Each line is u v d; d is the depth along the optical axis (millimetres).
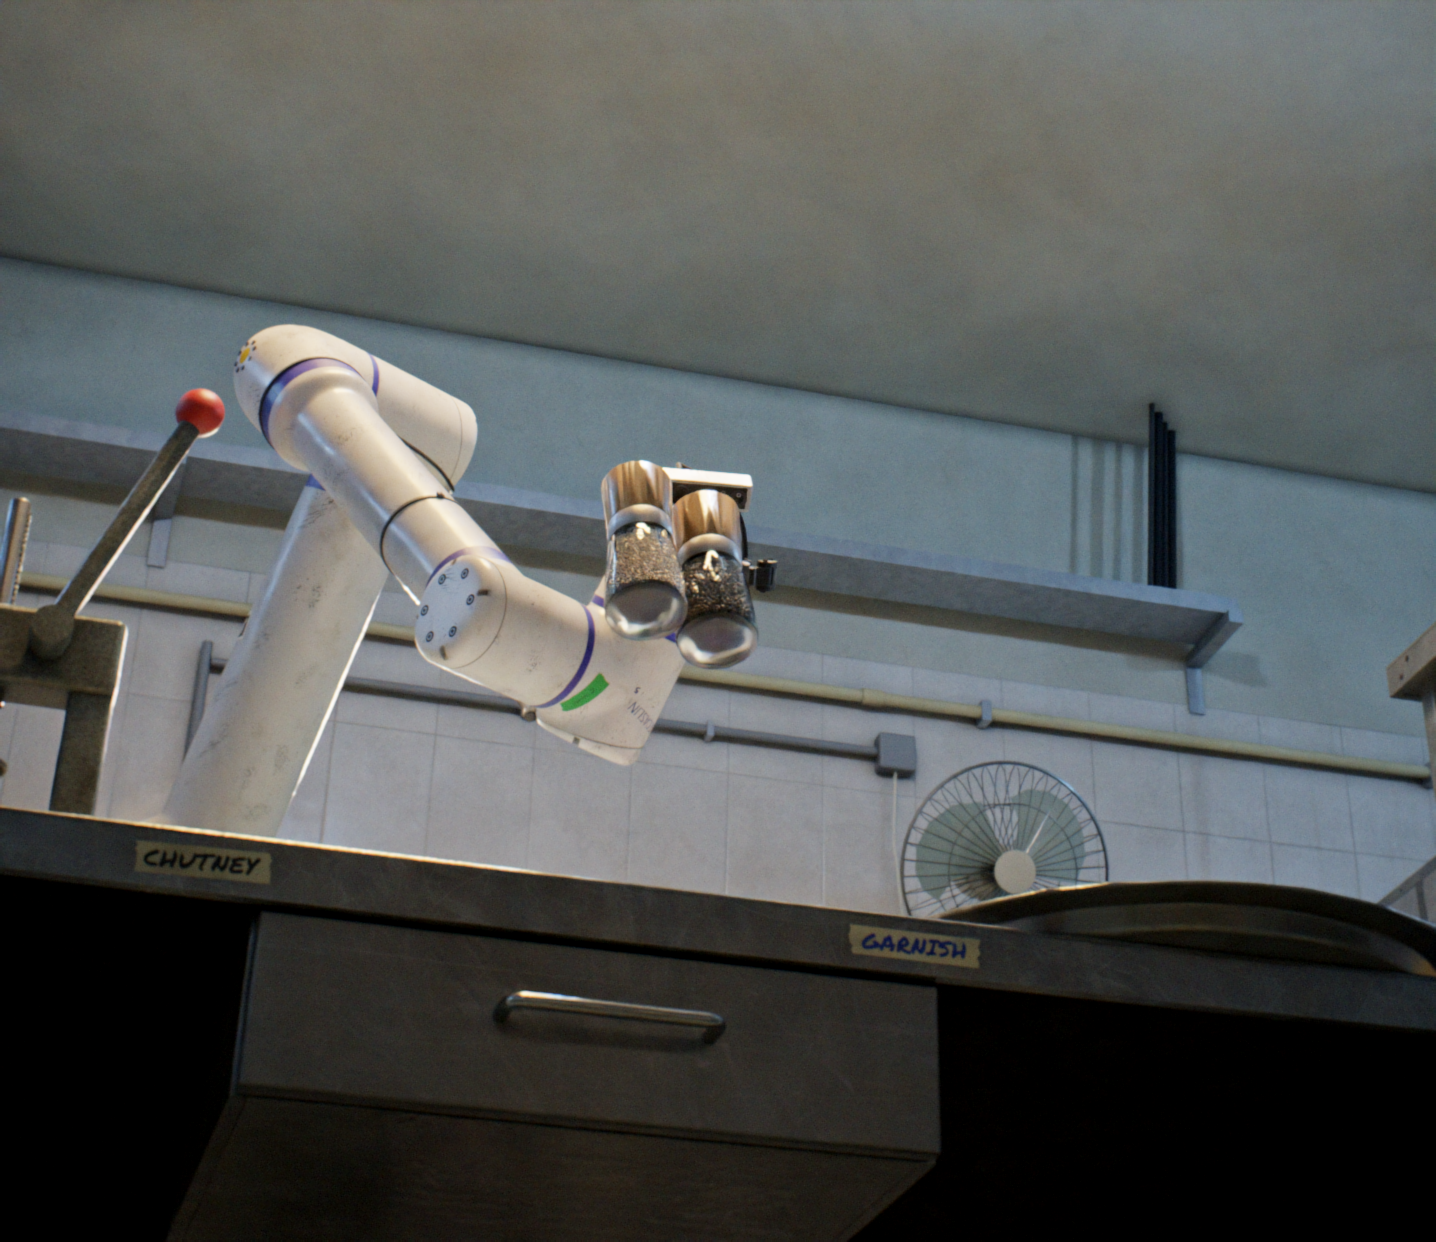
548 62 5296
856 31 5223
